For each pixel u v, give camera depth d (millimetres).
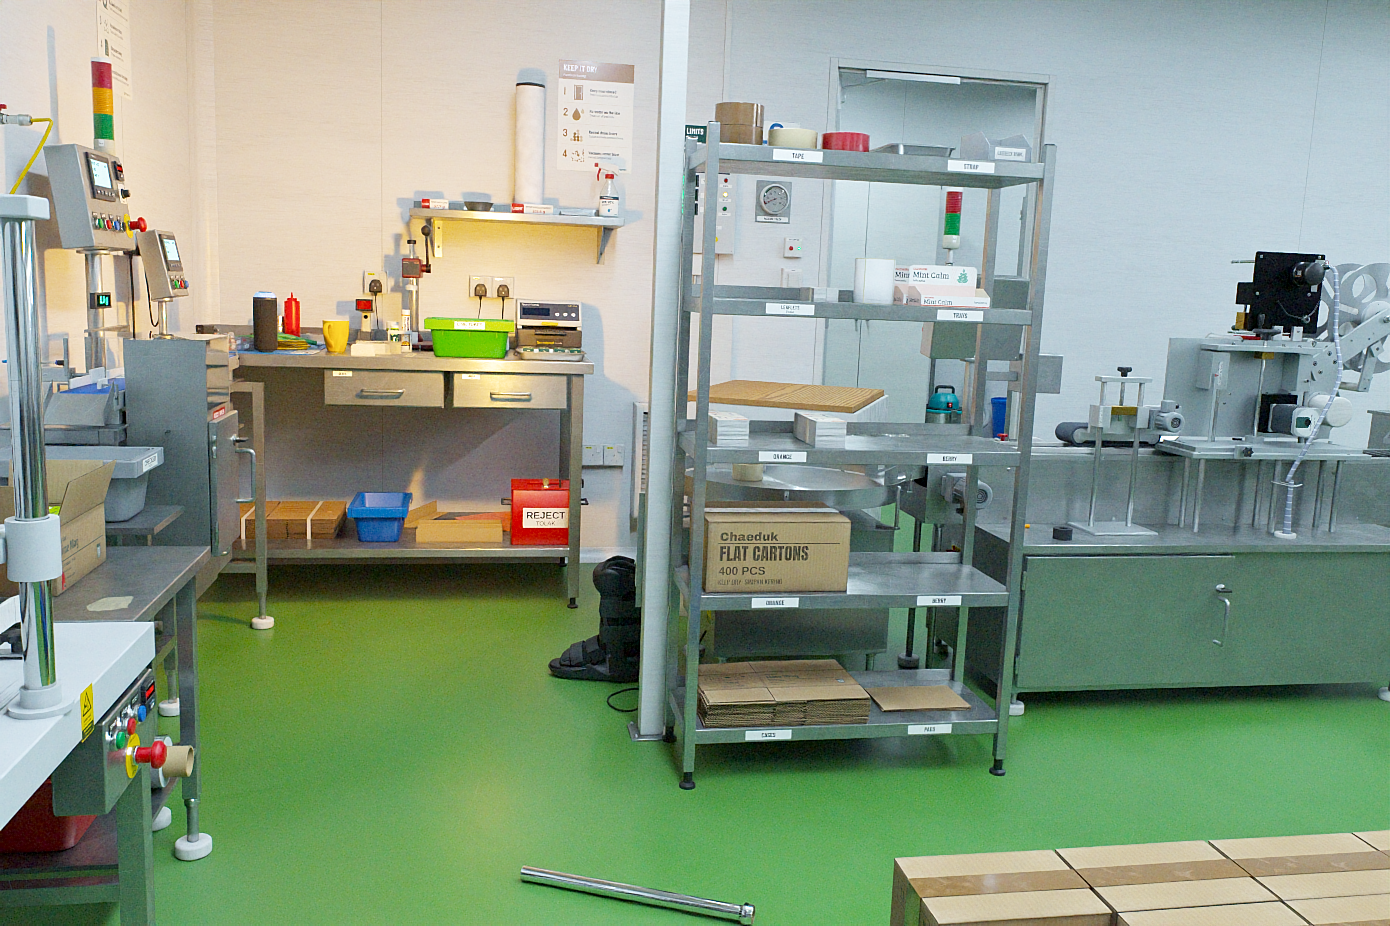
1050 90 4797
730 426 2549
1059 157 4855
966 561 2965
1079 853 1621
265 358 3684
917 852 2369
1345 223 5151
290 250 4351
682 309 2726
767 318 4732
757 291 2768
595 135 4488
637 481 4633
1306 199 5097
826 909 2136
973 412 2912
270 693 3111
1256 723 3183
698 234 4566
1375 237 5190
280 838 2321
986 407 7661
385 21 4285
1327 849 1664
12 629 1649
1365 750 3018
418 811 2461
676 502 2798
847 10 4594
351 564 4520
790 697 2663
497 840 2348
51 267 2875
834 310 2518
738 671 2828
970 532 2954
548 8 4384
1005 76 4752
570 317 4204
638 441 4608
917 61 4678
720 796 2592
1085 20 4781
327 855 2261
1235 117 4973
